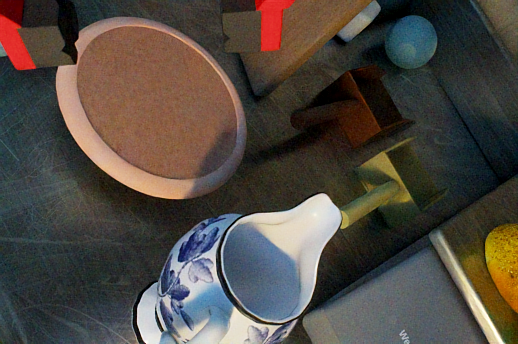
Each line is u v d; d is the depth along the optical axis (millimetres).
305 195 551
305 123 523
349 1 470
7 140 411
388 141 659
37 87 441
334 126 617
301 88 613
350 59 684
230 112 478
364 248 566
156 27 469
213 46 565
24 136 419
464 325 466
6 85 427
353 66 681
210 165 443
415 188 645
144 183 404
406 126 662
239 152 464
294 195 543
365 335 452
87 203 424
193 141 444
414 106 718
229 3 145
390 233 596
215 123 463
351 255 552
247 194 512
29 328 368
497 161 752
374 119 590
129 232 434
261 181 527
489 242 477
